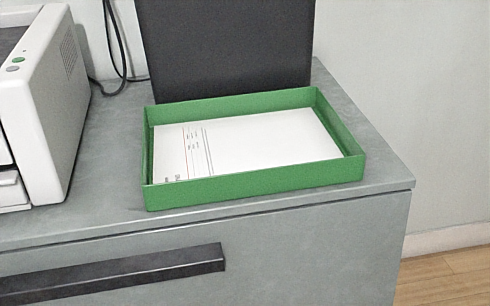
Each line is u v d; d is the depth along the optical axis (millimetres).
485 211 1487
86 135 821
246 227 666
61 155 667
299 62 856
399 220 716
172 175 695
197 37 795
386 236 729
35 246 623
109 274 627
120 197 668
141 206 649
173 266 635
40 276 629
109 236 634
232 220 655
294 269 729
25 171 617
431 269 1473
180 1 757
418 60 1157
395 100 1206
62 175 658
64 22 794
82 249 633
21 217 639
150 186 614
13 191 626
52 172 626
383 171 695
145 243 647
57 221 629
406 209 707
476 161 1368
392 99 1203
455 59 1175
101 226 618
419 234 1473
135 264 641
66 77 757
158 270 632
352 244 724
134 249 649
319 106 843
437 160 1338
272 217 666
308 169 648
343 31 1081
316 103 860
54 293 619
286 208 668
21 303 617
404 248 1494
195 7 767
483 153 1357
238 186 640
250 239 680
